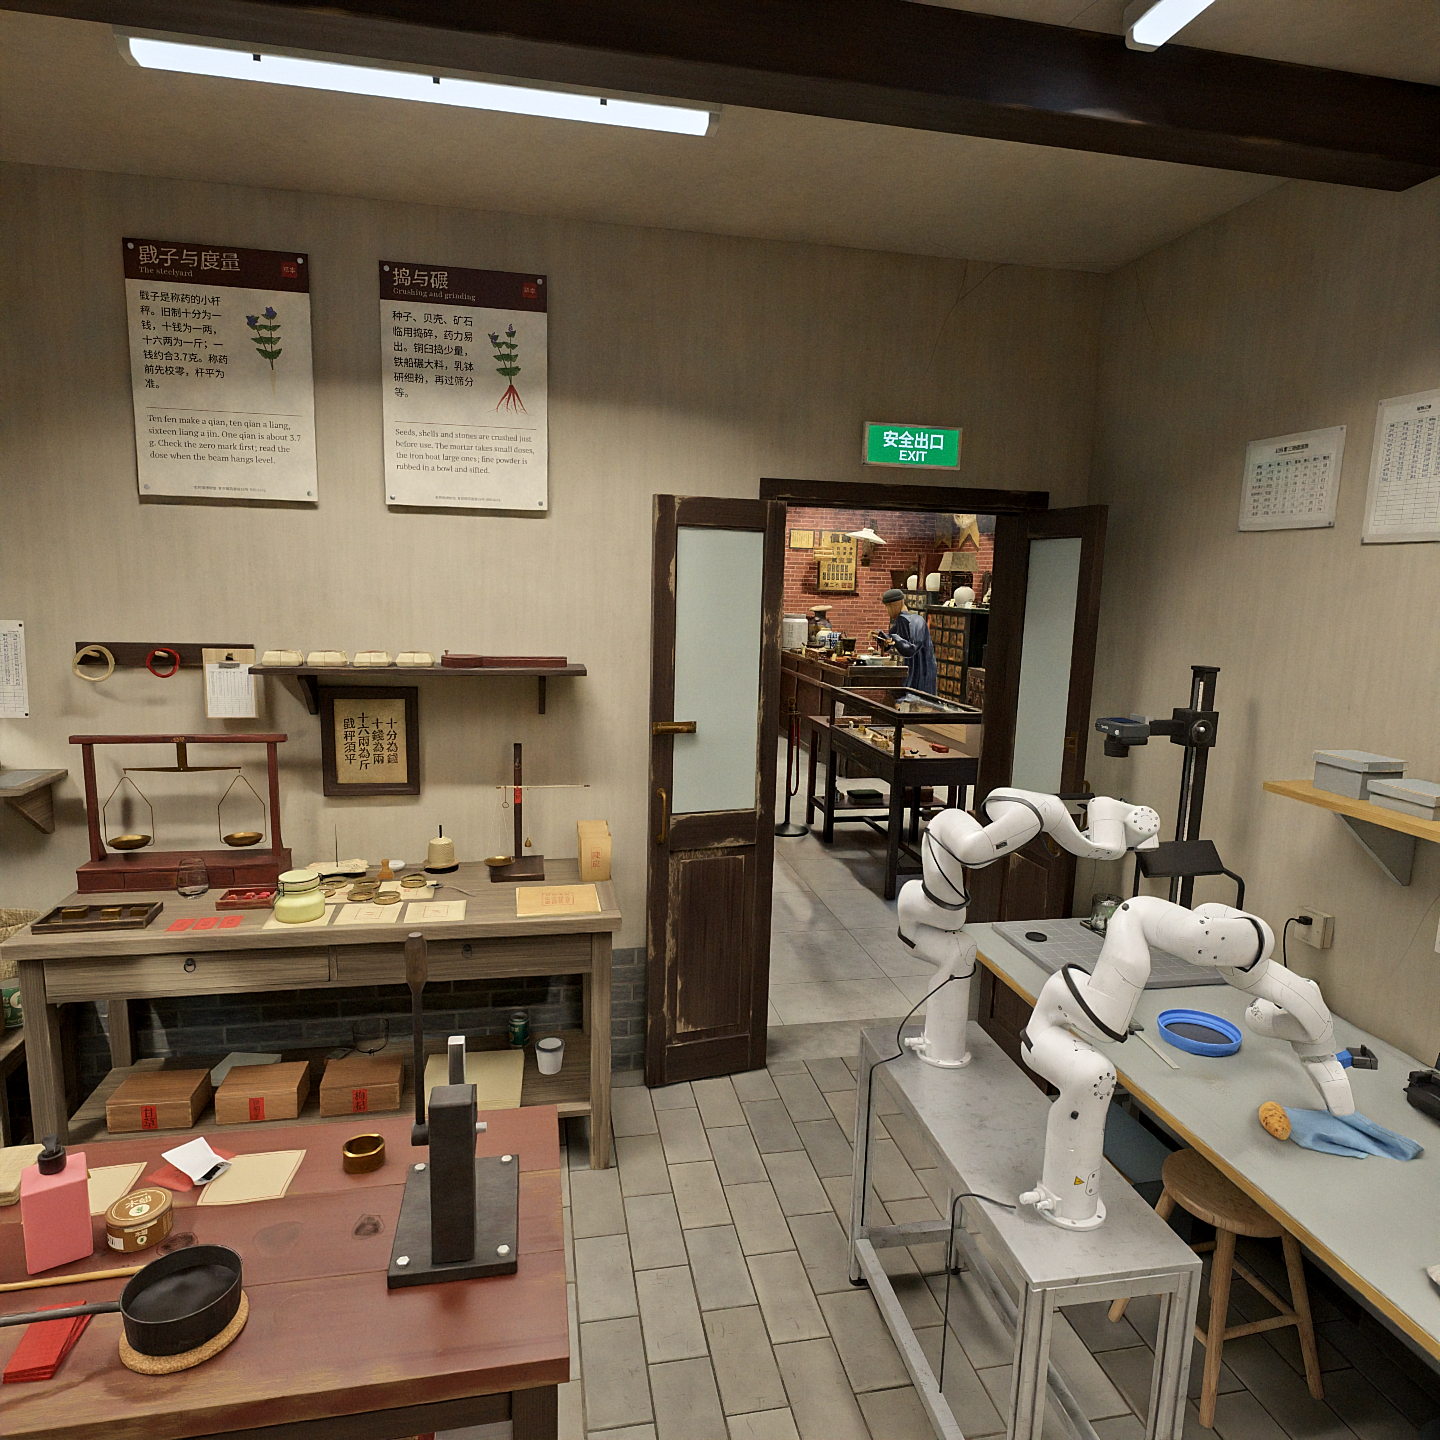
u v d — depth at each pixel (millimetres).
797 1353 2228
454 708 3133
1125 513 3242
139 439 2798
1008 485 3394
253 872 2894
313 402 2875
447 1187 1339
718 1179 2860
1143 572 3148
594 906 2795
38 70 2144
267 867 2899
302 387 2862
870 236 3040
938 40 1816
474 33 1661
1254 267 2660
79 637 2876
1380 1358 2261
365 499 2974
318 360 2884
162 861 2890
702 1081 3409
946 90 1834
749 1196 2786
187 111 2321
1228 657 2767
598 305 3019
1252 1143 1814
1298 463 2502
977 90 1846
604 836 3029
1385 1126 1884
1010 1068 2188
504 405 2985
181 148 2531
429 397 2938
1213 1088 2009
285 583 2967
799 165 2529
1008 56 1847
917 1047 2214
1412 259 2184
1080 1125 1629
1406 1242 1549
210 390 2814
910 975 4369
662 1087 3361
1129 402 3217
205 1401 1149
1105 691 3360
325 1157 1627
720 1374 2164
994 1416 2075
